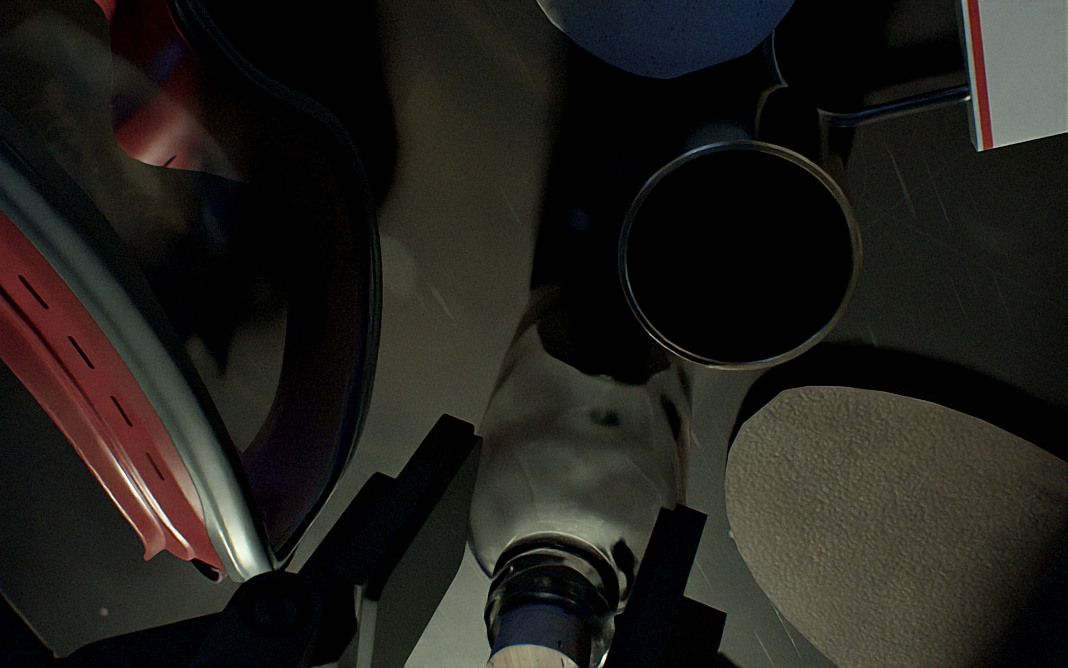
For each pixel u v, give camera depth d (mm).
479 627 282
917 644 252
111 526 291
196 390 176
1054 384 220
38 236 162
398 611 149
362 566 138
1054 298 212
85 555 298
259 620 132
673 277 207
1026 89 188
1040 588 239
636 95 209
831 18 196
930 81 198
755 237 218
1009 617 244
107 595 303
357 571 137
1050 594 239
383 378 251
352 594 136
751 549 249
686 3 190
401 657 160
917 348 222
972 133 197
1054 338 216
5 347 176
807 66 201
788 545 246
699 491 249
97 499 287
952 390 225
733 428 240
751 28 185
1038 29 183
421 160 224
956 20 192
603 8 191
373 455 262
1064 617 241
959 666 253
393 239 234
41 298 170
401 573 145
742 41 187
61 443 280
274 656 127
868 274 217
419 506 151
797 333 186
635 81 208
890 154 205
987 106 190
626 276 182
